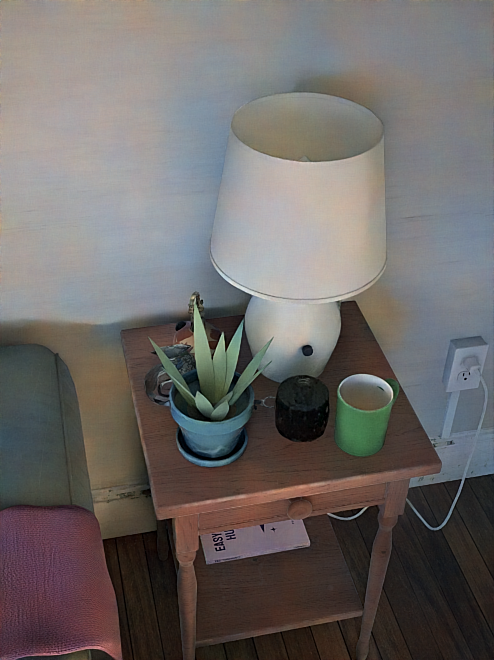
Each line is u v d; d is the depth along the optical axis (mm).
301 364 1378
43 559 1105
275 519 1353
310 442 1331
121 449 1766
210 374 1284
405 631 1745
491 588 1825
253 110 1272
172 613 1765
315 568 1674
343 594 1632
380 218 1235
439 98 1432
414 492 2016
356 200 1173
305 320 1338
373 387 1314
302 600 1620
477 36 1379
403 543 1907
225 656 1696
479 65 1411
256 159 1150
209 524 1325
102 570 1131
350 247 1204
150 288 1538
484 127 1486
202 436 1247
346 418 1271
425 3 1326
